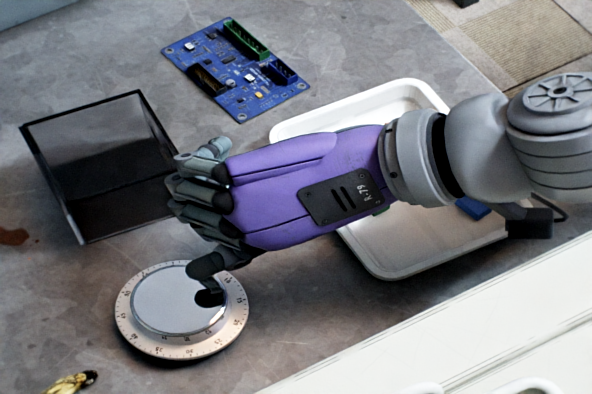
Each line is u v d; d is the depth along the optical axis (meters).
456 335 0.708
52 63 0.934
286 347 0.819
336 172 0.696
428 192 0.684
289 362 0.814
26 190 0.880
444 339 0.707
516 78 1.925
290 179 0.699
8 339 0.823
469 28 1.973
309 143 0.697
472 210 0.853
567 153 0.643
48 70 0.931
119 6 0.960
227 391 0.805
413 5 1.997
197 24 0.951
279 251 0.855
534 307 0.716
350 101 0.890
